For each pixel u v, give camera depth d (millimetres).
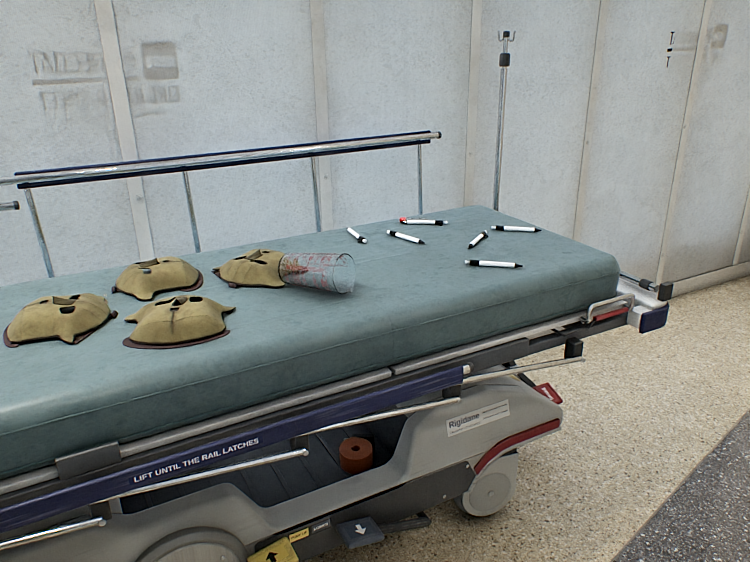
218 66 1796
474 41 2164
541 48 2314
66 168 1602
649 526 1778
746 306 3099
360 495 1514
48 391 1095
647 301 1708
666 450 2084
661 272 3099
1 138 1609
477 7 2127
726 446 2102
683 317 2994
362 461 1668
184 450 1153
